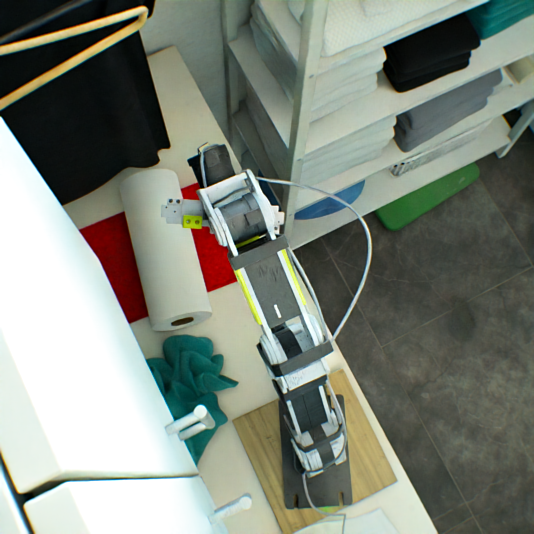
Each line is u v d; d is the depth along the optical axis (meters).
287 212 1.960
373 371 2.372
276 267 1.023
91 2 0.901
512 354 2.393
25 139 1.104
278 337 1.109
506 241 2.497
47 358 0.303
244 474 1.413
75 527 0.236
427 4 1.274
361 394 1.458
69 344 0.378
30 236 0.423
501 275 2.465
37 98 1.023
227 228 0.995
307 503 1.381
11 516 0.233
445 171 2.411
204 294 1.417
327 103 1.626
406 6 1.262
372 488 1.400
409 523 1.393
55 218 0.626
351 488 1.390
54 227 0.582
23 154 0.607
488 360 2.387
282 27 1.312
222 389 1.430
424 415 2.337
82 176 1.312
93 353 0.455
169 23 1.599
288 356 1.089
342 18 1.240
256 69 1.692
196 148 1.593
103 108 1.162
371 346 2.394
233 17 1.624
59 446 0.249
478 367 2.380
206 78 1.892
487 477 2.287
